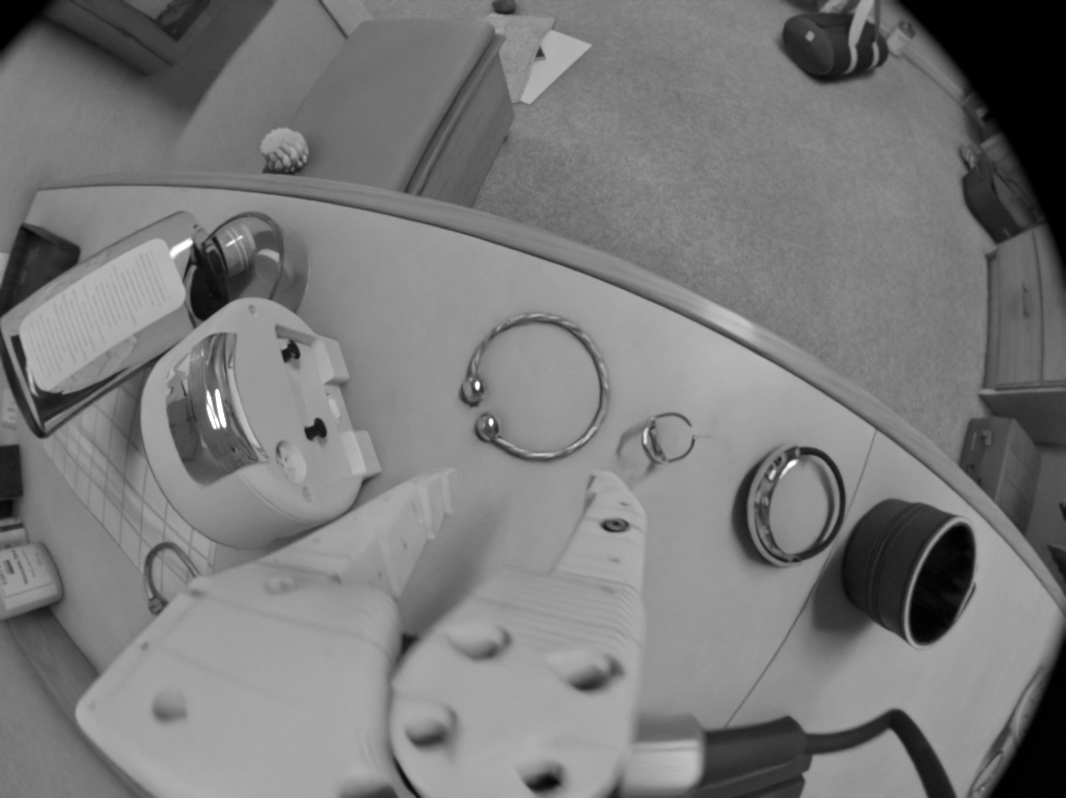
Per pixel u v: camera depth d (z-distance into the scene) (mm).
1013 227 442
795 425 172
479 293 201
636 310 186
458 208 201
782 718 175
